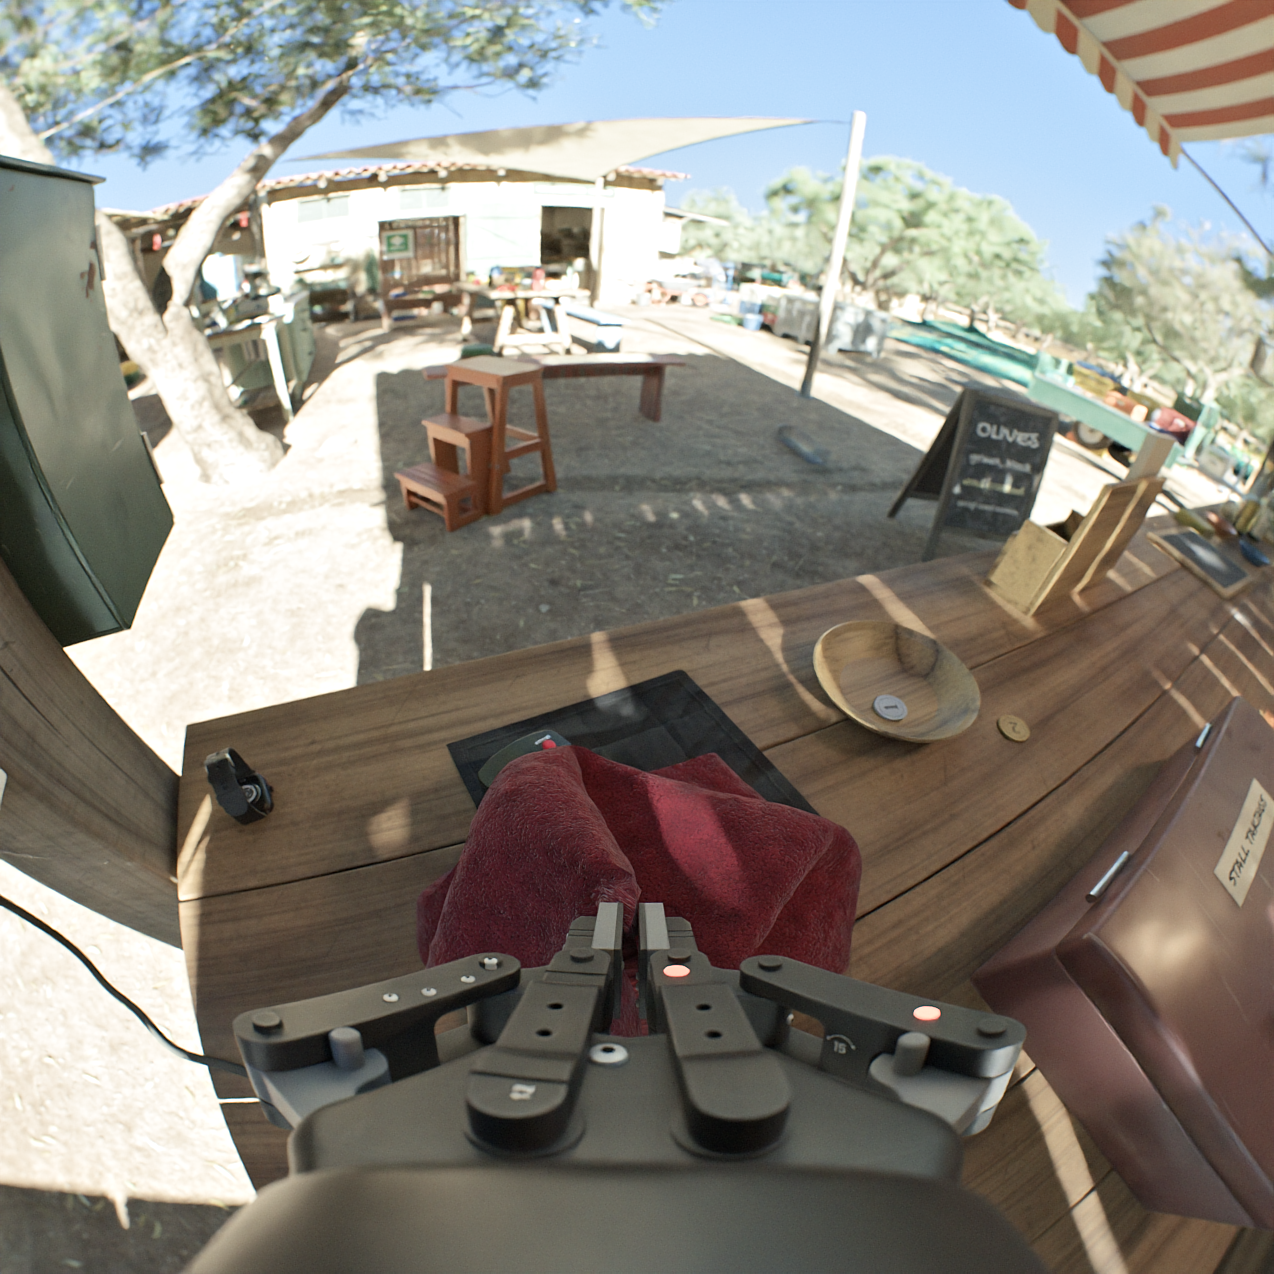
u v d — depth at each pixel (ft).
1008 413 5.904
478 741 0.999
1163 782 0.834
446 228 18.397
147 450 0.804
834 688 1.117
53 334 0.422
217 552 6.467
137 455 0.757
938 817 0.910
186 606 5.558
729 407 12.129
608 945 0.368
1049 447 6.099
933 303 45.997
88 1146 1.120
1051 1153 0.360
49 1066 1.505
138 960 2.540
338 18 2.977
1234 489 10.668
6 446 0.397
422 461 8.787
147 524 0.789
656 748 1.013
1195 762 0.723
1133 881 0.502
